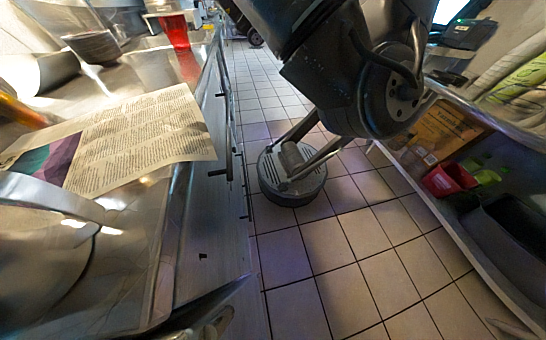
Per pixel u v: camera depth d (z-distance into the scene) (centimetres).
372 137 12.9
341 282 74.6
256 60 308.7
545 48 57.6
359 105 11.3
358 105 11.3
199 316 11.1
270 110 177.5
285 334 61.8
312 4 8.0
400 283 73.2
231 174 22.6
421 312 64.6
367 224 94.1
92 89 26.2
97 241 9.2
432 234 89.1
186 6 65.4
